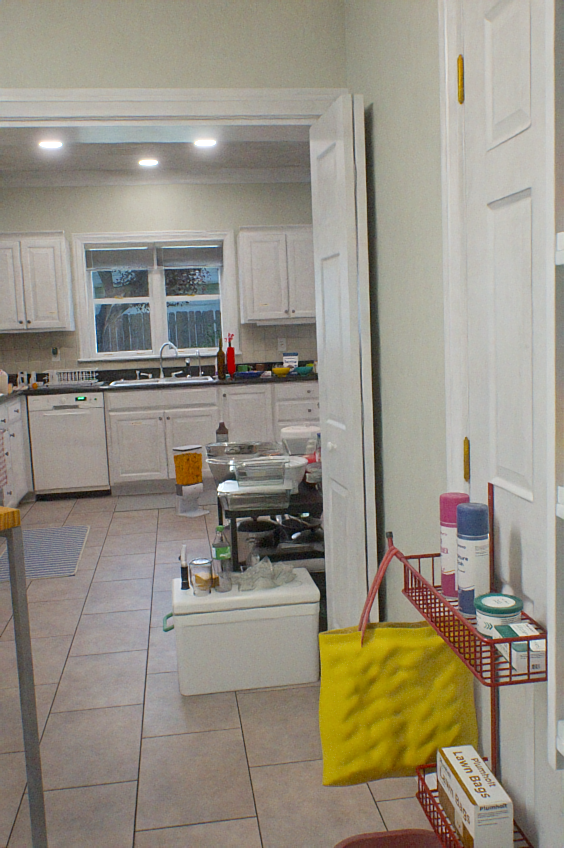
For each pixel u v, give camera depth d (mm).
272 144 6100
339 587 2820
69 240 6895
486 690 1790
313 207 2822
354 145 2444
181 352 7193
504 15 1514
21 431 6242
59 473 6483
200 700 2921
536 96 1390
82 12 2629
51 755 2582
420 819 2171
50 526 5679
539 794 1543
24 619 1672
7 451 5695
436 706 1779
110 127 2707
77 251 6900
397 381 2358
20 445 6175
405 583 1691
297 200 7129
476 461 1770
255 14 2705
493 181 1592
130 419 6515
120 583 4322
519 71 1454
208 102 2702
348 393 2545
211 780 2401
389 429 2478
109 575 4473
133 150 6073
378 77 2373
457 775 1620
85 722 2792
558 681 904
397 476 2418
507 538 1625
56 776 2458
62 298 6628
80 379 7016
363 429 2541
